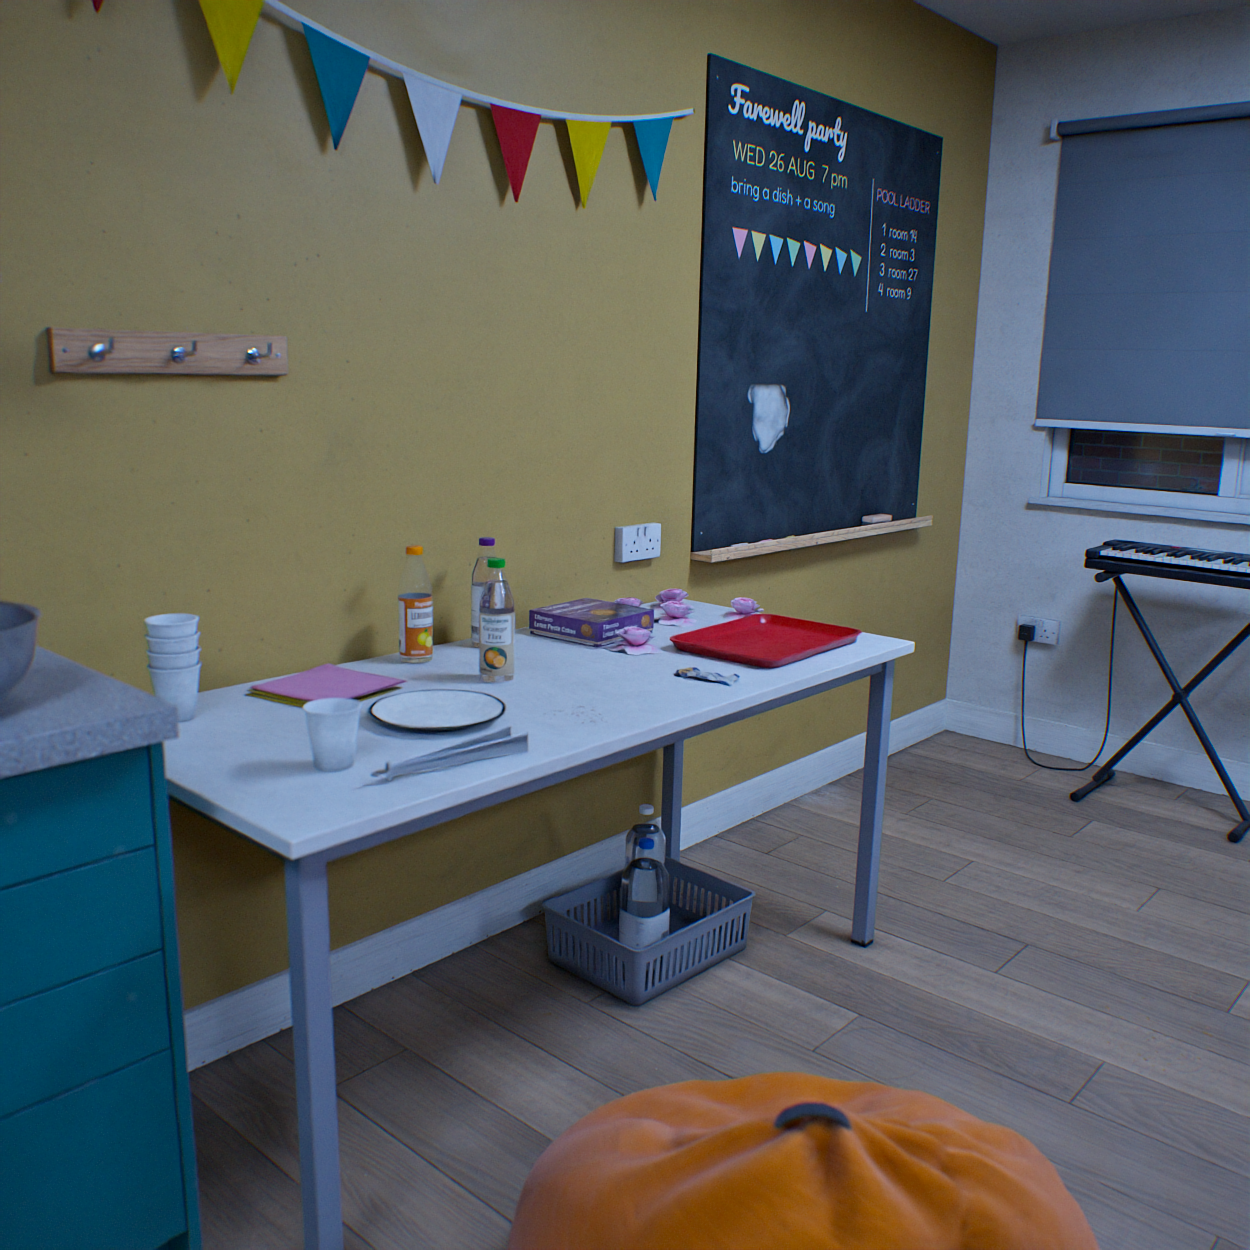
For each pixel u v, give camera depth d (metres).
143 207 1.859
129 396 1.894
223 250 1.974
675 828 3.084
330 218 2.119
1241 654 3.689
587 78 2.538
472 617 2.424
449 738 1.830
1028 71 3.868
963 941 2.750
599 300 2.678
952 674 4.392
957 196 3.873
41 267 1.757
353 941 2.434
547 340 2.576
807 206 3.216
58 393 1.808
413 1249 1.737
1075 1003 2.479
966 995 2.506
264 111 1.988
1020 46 3.873
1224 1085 2.188
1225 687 3.736
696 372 2.985
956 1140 1.371
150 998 1.461
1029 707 4.203
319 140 2.076
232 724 1.874
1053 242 3.887
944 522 4.177
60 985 1.372
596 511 2.786
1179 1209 1.850
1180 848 3.329
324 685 2.064
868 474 3.697
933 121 3.679
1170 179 3.612
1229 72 3.463
